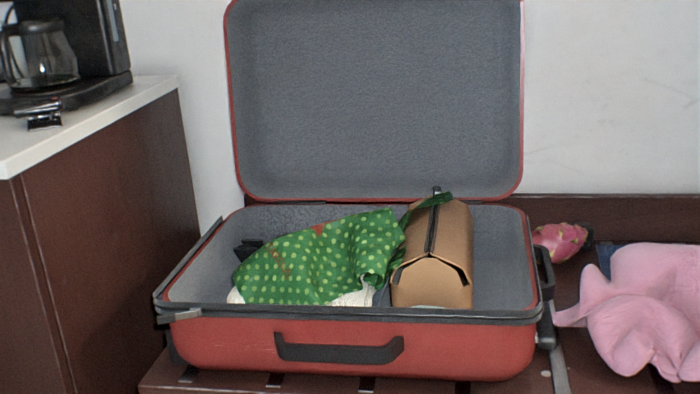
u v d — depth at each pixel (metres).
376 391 0.941
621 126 1.275
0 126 1.041
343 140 1.322
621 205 1.303
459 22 1.233
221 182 1.461
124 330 1.171
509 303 1.059
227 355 0.953
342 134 1.320
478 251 1.226
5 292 0.957
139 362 1.223
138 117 1.217
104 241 1.107
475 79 1.251
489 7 1.218
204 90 1.390
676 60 1.216
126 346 1.177
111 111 1.116
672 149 1.275
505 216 1.197
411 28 1.250
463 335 0.876
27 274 0.938
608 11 1.205
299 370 0.953
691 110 1.243
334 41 1.281
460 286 0.963
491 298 1.083
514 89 1.225
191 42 1.357
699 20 1.186
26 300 0.956
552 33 1.235
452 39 1.242
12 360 1.002
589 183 1.325
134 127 1.203
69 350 1.013
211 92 1.389
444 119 1.278
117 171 1.146
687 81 1.226
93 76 1.213
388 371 0.921
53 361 0.989
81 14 1.172
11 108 1.087
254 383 0.975
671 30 1.199
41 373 1.002
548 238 1.217
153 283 1.275
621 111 1.265
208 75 1.376
